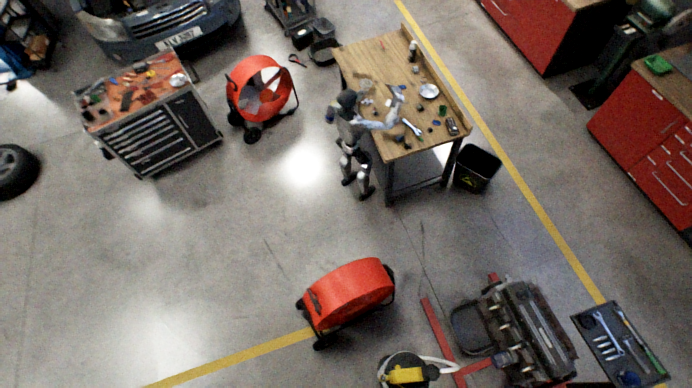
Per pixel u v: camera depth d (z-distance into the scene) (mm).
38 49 4702
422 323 2940
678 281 2927
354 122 2552
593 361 2712
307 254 3301
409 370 2135
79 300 3278
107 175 3920
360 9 4868
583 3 3246
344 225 3404
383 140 2774
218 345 2992
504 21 4246
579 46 3717
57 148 4166
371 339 2916
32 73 4772
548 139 3655
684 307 2836
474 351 2753
